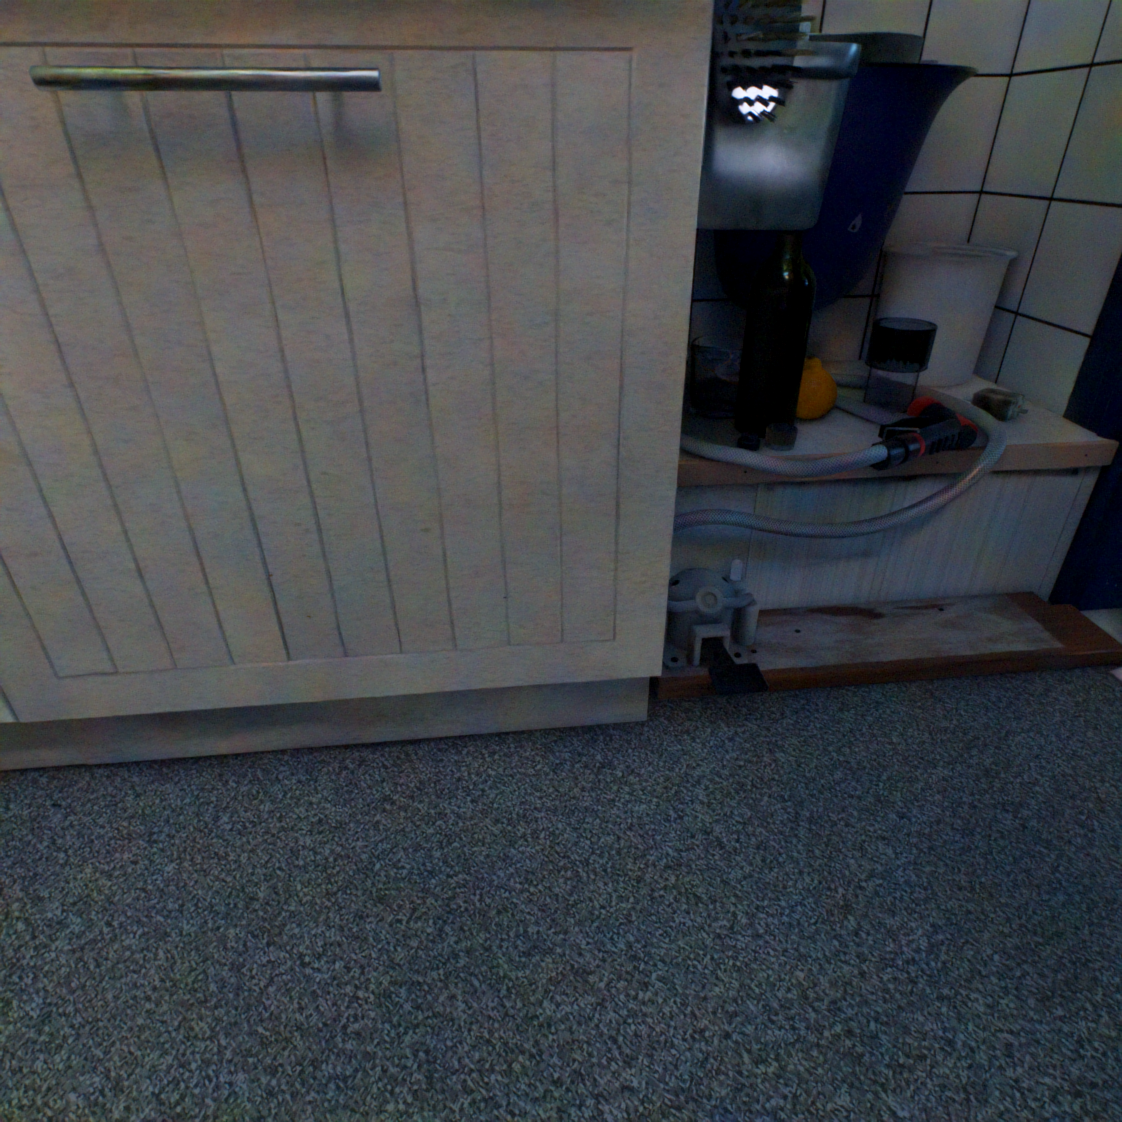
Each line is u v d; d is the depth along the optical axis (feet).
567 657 2.254
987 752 2.524
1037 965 1.870
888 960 1.885
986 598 3.228
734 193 1.768
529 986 1.835
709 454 2.730
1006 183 3.491
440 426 1.831
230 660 2.129
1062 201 3.164
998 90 3.451
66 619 1.999
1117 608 3.214
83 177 1.486
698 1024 1.752
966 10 3.273
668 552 2.096
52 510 1.836
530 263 1.657
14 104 1.412
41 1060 1.695
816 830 2.244
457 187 1.563
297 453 1.828
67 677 2.101
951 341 3.469
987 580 3.229
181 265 1.584
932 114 2.857
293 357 1.708
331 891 2.073
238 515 1.896
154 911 2.023
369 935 1.957
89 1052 1.709
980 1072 1.656
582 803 2.343
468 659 2.217
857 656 2.871
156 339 1.656
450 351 1.739
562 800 2.354
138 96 1.425
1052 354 3.268
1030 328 3.392
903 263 3.431
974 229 3.740
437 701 2.513
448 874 2.119
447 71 1.457
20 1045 1.723
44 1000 1.814
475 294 1.679
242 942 1.942
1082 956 1.889
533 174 1.566
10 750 2.434
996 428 2.861
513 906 2.028
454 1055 1.697
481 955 1.906
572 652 2.246
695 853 2.175
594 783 2.416
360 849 2.196
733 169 1.739
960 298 3.361
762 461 2.659
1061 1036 1.721
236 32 1.391
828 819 2.280
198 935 1.960
